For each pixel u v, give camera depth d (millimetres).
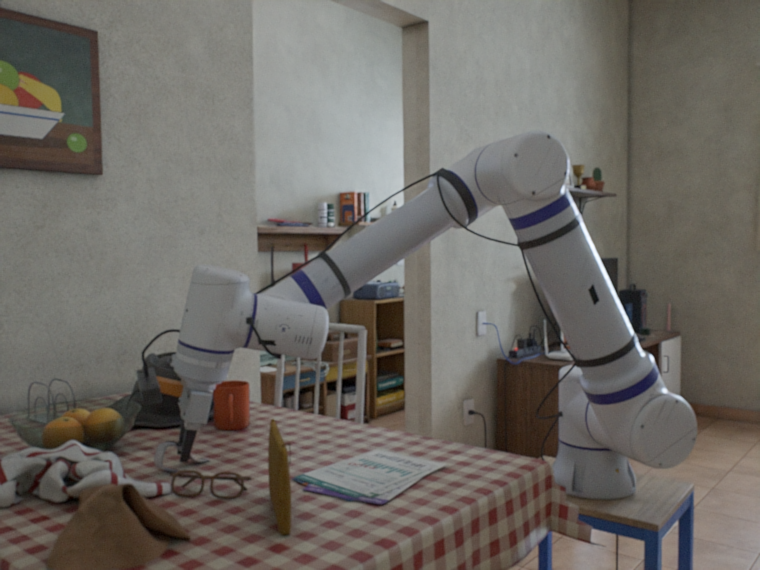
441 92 3114
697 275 4653
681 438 1433
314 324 1237
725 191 4518
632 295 4357
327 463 1269
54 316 1797
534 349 3592
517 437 3419
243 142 2257
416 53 3078
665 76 4718
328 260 1398
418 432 3180
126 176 1942
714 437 4156
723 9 4470
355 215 4735
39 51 1730
